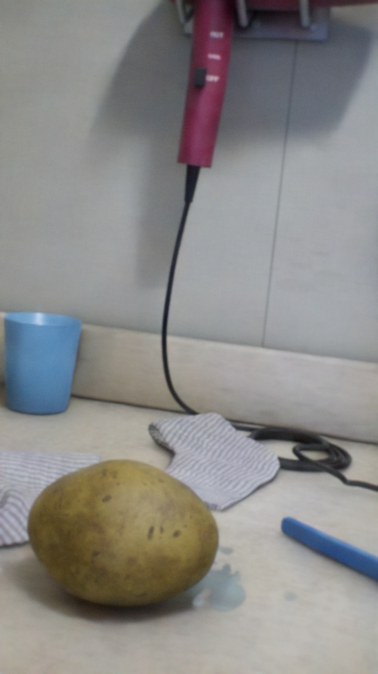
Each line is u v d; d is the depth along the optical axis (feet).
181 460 2.193
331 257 2.668
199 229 2.767
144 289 2.839
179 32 2.710
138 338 2.801
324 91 2.616
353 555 1.673
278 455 2.429
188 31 2.683
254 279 2.739
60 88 2.833
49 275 2.921
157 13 2.721
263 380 2.709
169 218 2.788
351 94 2.597
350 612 1.495
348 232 2.646
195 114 2.480
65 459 1.985
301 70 2.627
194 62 2.470
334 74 2.603
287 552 1.733
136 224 2.820
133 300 2.853
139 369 2.813
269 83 2.656
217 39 2.443
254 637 1.374
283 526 1.811
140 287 2.841
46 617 1.373
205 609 1.452
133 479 1.386
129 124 2.787
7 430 2.414
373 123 2.590
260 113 2.674
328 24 2.576
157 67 2.741
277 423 2.714
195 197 2.758
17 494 1.671
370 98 2.584
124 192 2.818
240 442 2.390
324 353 2.709
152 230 2.808
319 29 2.580
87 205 2.856
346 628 1.435
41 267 2.925
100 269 2.871
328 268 2.674
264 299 2.738
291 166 2.668
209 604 1.472
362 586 1.607
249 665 1.288
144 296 2.842
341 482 2.235
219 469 2.168
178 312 2.817
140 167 2.794
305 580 1.608
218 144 2.719
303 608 1.492
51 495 1.402
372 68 2.573
